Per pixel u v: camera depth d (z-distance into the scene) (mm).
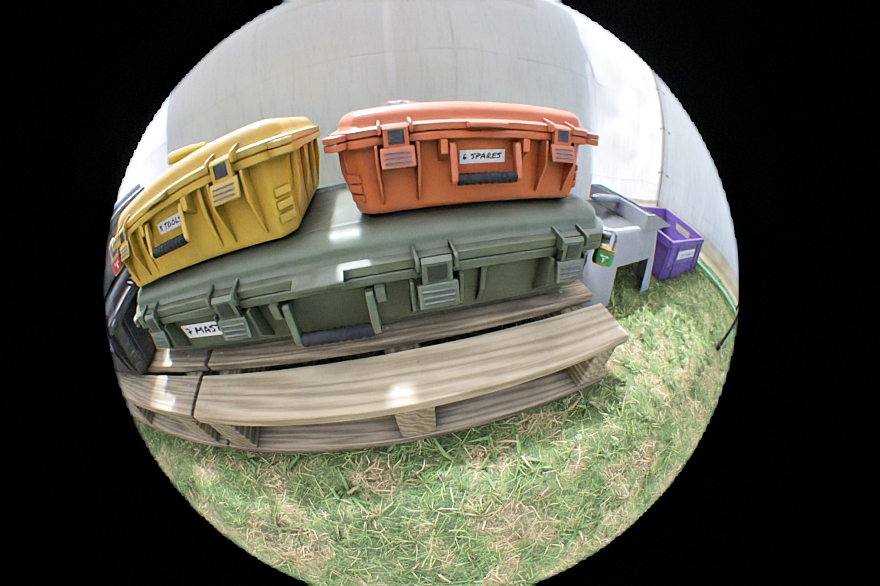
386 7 465
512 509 306
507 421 443
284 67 537
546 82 697
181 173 220
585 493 292
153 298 296
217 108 537
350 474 380
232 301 303
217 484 305
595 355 388
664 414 352
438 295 356
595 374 443
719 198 521
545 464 361
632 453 318
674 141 757
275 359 421
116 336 245
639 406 396
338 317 402
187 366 395
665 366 449
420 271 345
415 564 236
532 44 593
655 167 958
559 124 291
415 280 381
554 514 278
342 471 384
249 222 298
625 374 453
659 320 570
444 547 264
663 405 371
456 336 626
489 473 368
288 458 395
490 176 312
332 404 347
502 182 321
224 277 316
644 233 565
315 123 687
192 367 399
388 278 349
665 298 635
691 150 634
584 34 513
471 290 417
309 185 423
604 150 887
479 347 413
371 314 366
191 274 311
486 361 390
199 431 341
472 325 458
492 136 290
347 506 329
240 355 422
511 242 352
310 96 628
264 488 317
